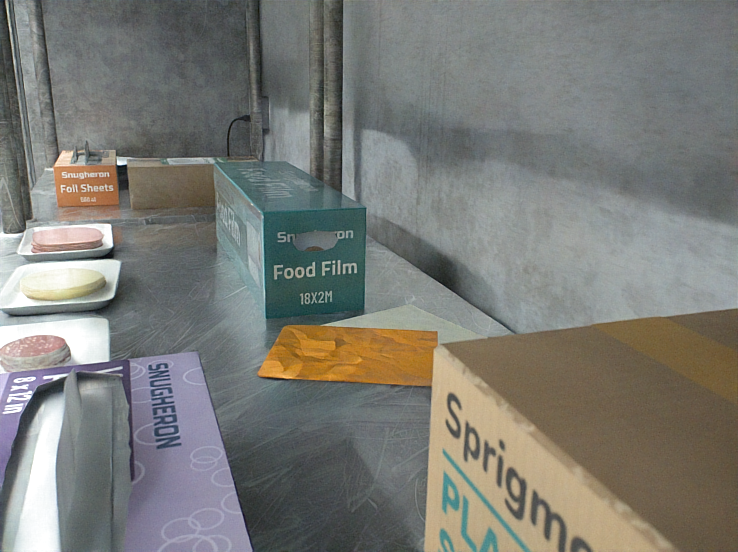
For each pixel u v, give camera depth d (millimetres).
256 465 585
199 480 416
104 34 2255
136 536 366
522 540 285
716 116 609
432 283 1093
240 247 1086
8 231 1336
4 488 424
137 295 1010
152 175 1603
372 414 675
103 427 492
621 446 260
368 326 901
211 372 761
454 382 334
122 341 841
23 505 405
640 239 710
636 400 297
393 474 576
